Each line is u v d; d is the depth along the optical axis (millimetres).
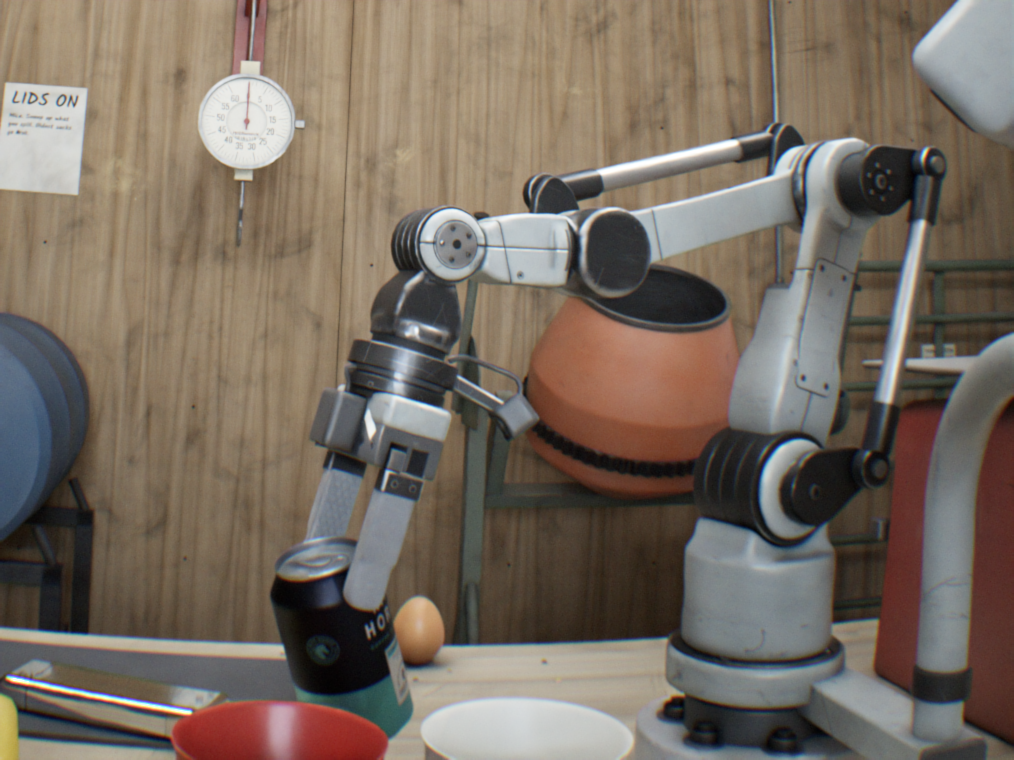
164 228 2843
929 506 505
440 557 2698
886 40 3166
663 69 3076
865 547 2791
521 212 2940
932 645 481
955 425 493
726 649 593
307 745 475
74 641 876
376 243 2885
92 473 2672
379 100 2979
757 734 573
